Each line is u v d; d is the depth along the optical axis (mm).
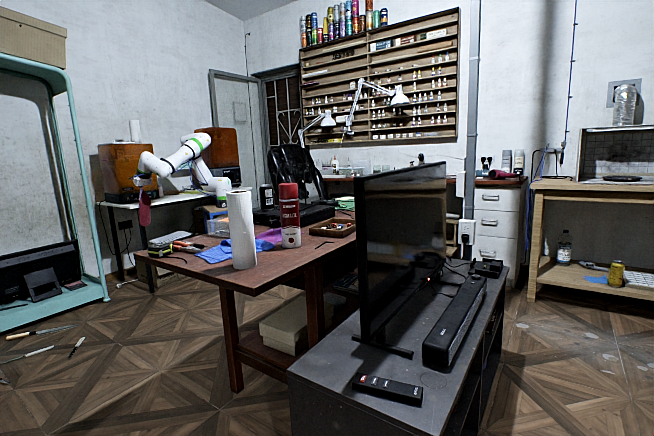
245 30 3975
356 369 865
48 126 2528
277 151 2785
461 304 1063
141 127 3100
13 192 2390
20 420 1385
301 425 884
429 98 2892
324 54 3377
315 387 826
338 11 3178
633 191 1792
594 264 2264
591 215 2389
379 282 895
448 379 811
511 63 2504
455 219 2799
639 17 2063
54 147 2569
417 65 2841
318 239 1236
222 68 3781
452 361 878
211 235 1373
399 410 723
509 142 2607
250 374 1627
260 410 1395
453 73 2678
